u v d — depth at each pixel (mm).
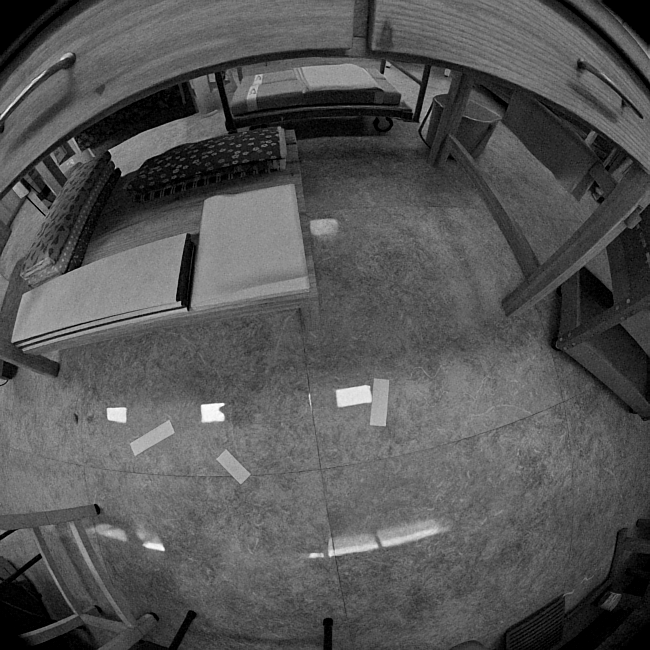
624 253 391
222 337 721
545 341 720
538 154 438
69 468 556
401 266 800
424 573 500
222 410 654
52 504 490
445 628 412
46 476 527
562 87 100
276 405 661
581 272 679
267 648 393
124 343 712
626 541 348
